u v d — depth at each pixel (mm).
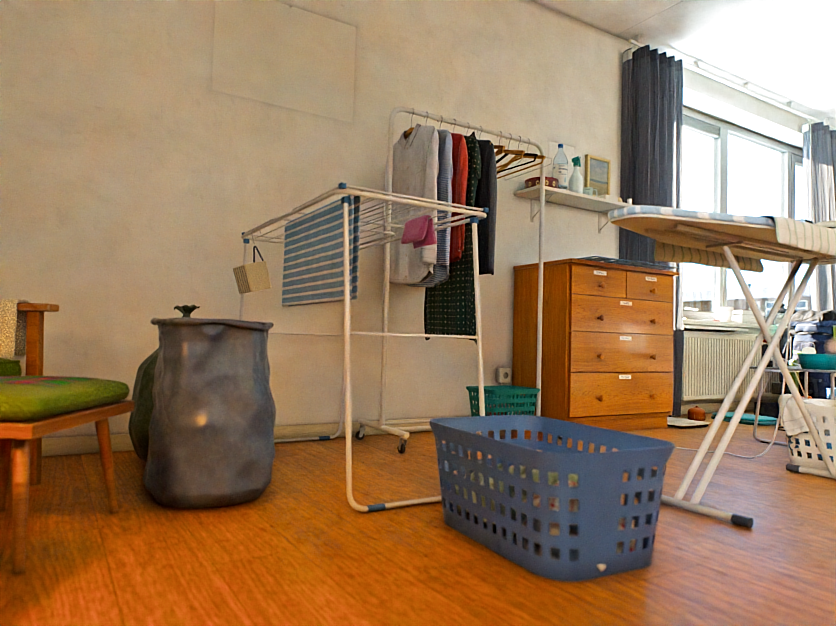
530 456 1253
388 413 3137
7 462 1596
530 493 1270
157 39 2587
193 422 1660
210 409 1676
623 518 1376
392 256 2964
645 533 1321
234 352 1745
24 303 1898
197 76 2670
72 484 1916
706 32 4049
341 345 3006
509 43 3629
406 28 3248
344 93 3046
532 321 3430
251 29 2803
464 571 1280
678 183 4186
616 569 1288
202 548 1374
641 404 3478
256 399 1739
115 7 2504
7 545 1359
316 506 1742
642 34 4098
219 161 2712
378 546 1420
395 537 1488
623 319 3413
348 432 1690
